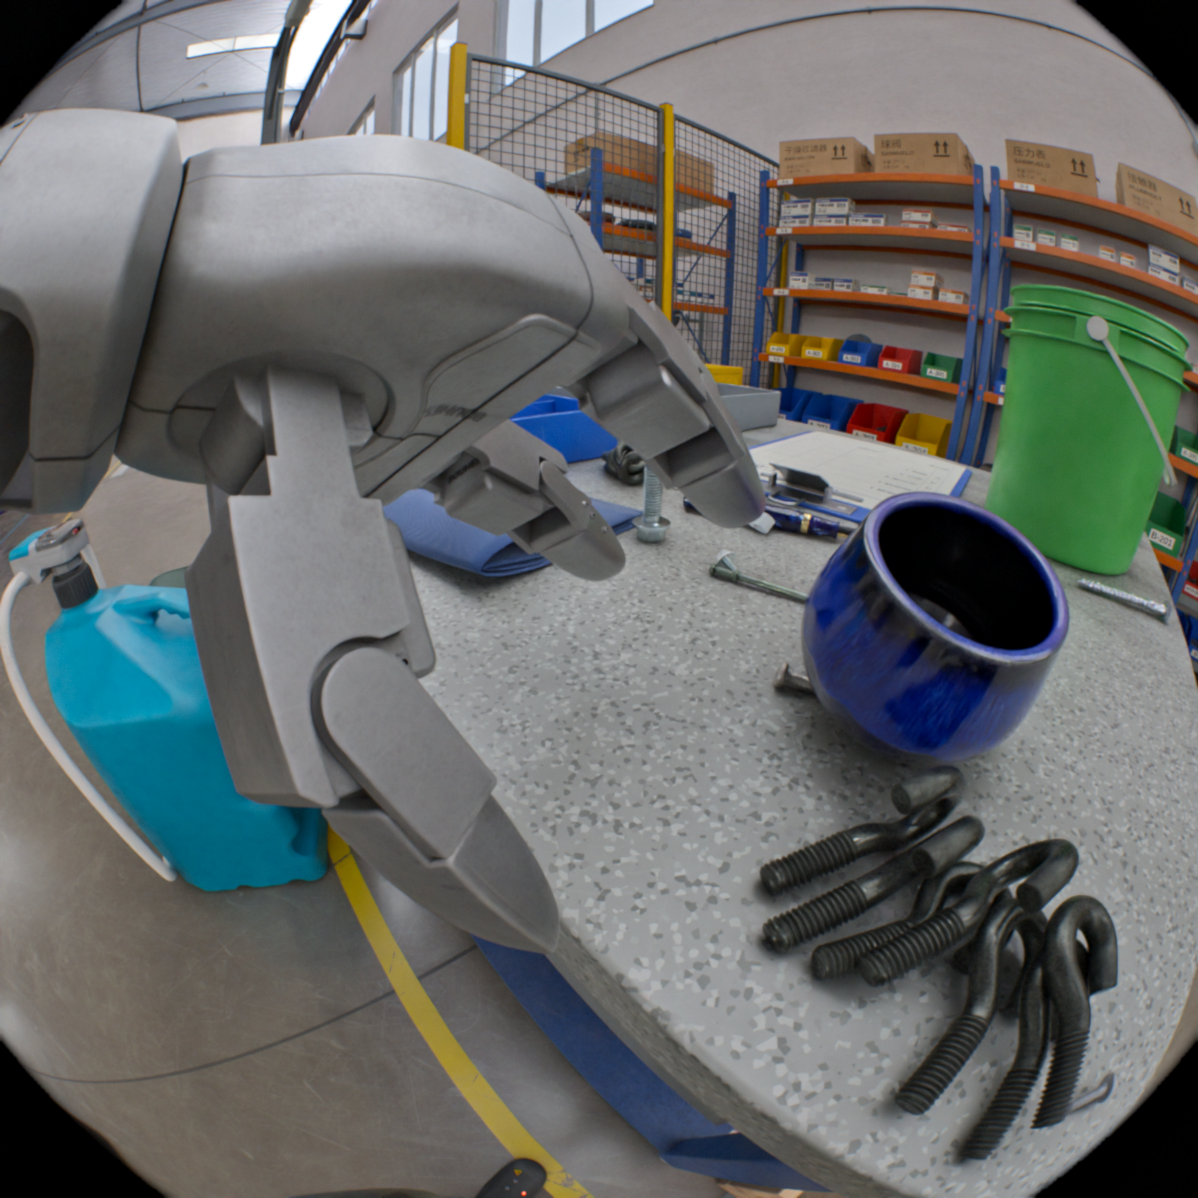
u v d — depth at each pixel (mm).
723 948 98
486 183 61
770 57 1992
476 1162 437
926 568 172
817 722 165
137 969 579
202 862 773
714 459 138
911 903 101
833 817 129
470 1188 387
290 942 765
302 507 54
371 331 57
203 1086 412
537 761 152
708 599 242
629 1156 463
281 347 52
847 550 140
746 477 143
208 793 714
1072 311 218
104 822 887
